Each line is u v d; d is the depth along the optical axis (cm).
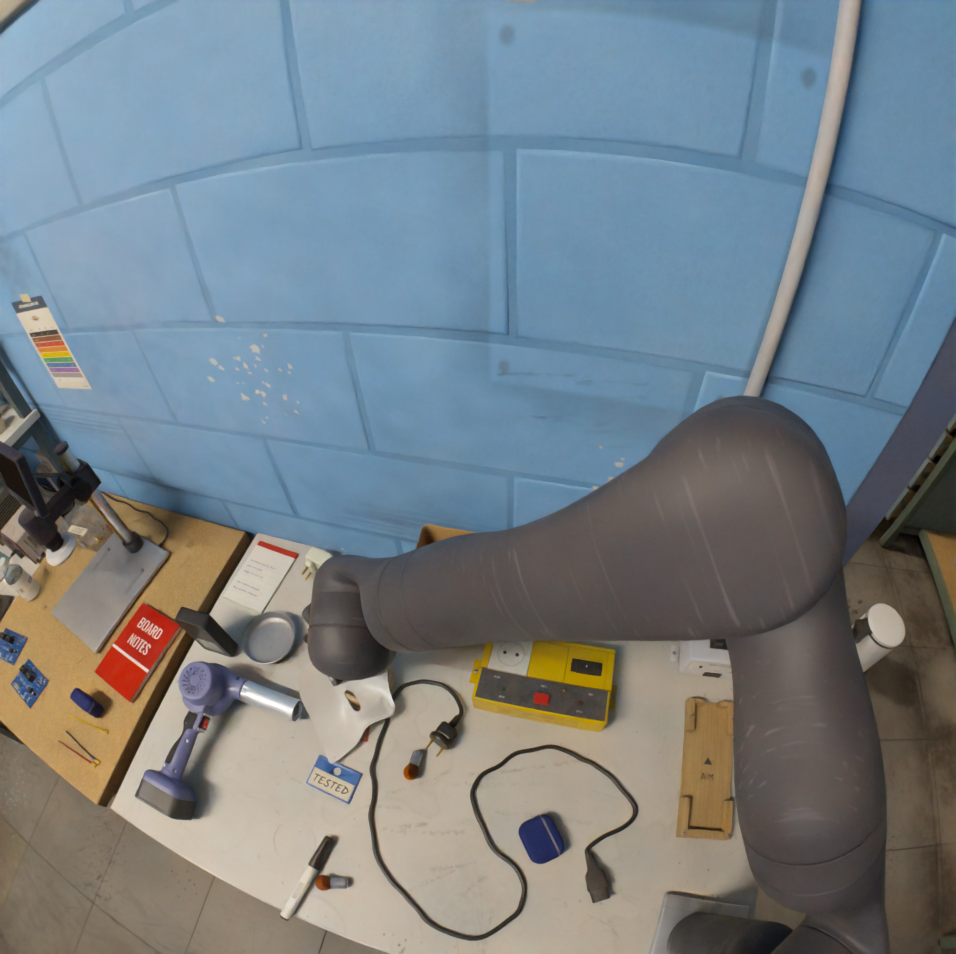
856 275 33.3
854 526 54.7
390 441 64.5
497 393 54.4
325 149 38.0
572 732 65.4
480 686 66.3
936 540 158.8
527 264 42.4
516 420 56.6
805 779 18.1
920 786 107.4
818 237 32.4
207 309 54.9
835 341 38.3
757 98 26.6
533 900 49.0
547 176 36.0
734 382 45.2
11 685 65.1
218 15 28.5
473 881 51.2
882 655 126.4
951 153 22.5
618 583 18.5
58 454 66.5
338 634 34.8
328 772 61.5
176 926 93.0
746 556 15.0
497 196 38.4
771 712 20.7
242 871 50.4
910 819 100.8
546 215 38.6
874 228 29.9
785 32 22.1
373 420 62.4
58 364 71.5
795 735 19.3
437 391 56.4
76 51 30.3
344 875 51.4
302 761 62.8
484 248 42.3
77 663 70.3
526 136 34.1
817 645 20.0
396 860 53.2
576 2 25.1
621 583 18.4
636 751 62.5
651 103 29.5
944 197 25.2
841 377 40.6
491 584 23.4
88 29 28.4
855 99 23.5
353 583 36.4
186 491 91.3
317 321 52.8
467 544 26.1
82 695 61.4
